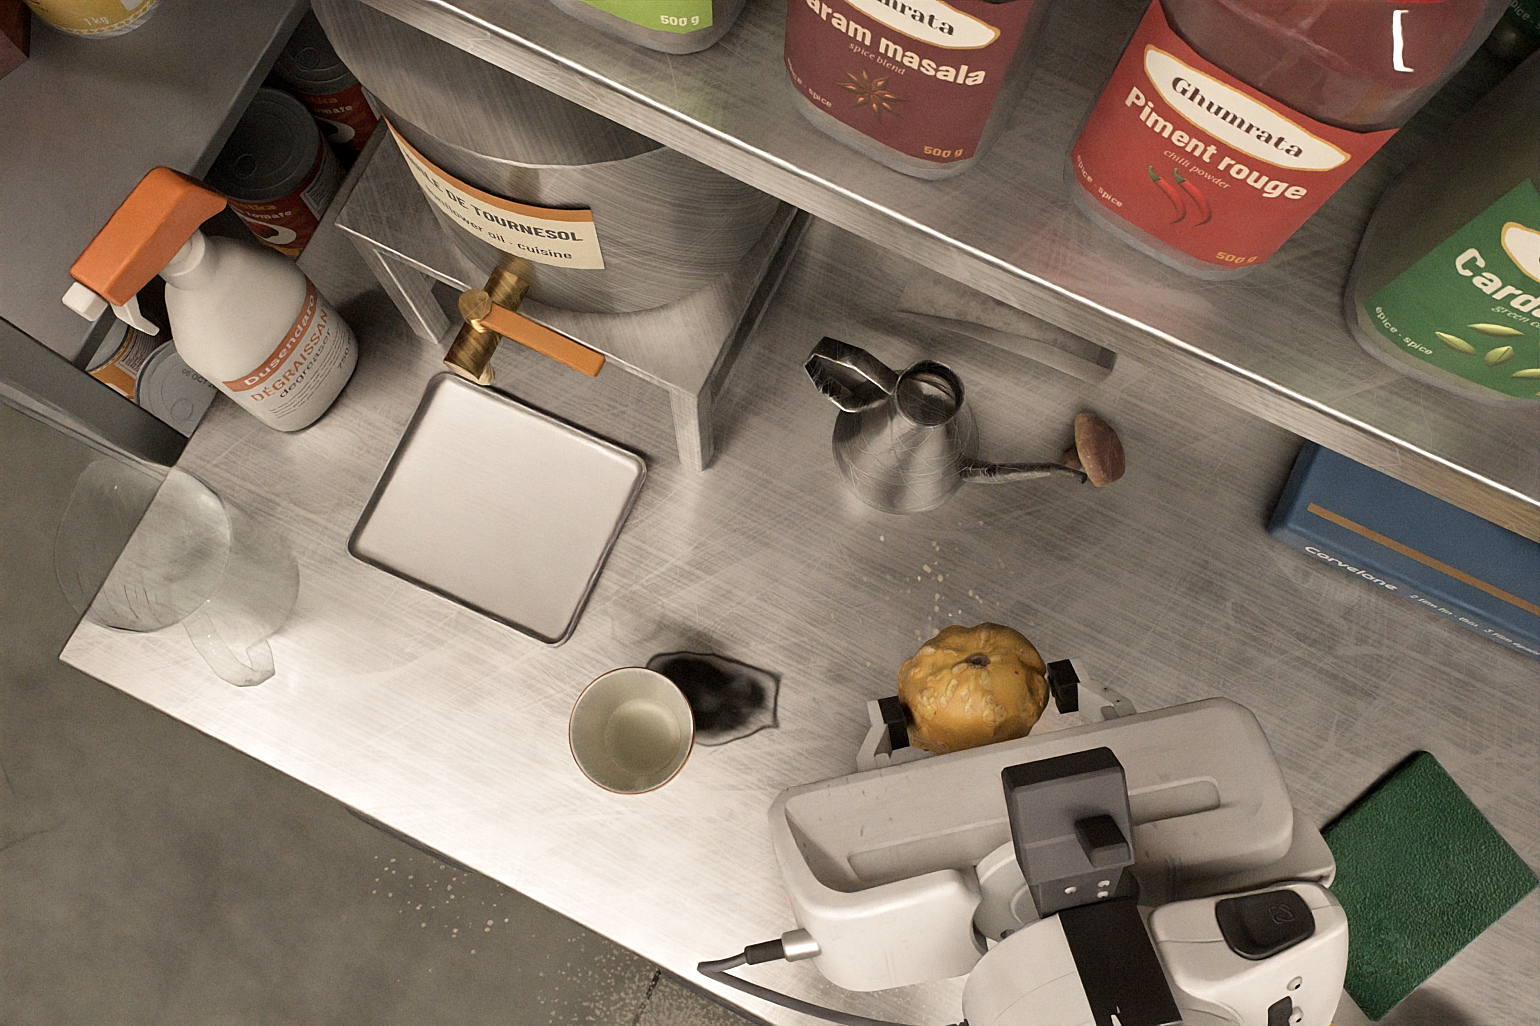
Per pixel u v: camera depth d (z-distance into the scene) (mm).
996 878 484
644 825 890
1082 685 562
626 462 938
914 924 482
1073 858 415
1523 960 878
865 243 975
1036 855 414
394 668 910
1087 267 483
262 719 902
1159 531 933
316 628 915
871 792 526
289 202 1085
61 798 1769
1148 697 910
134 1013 1716
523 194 609
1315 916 436
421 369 953
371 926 1739
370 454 940
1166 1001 409
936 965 499
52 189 892
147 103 905
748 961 497
